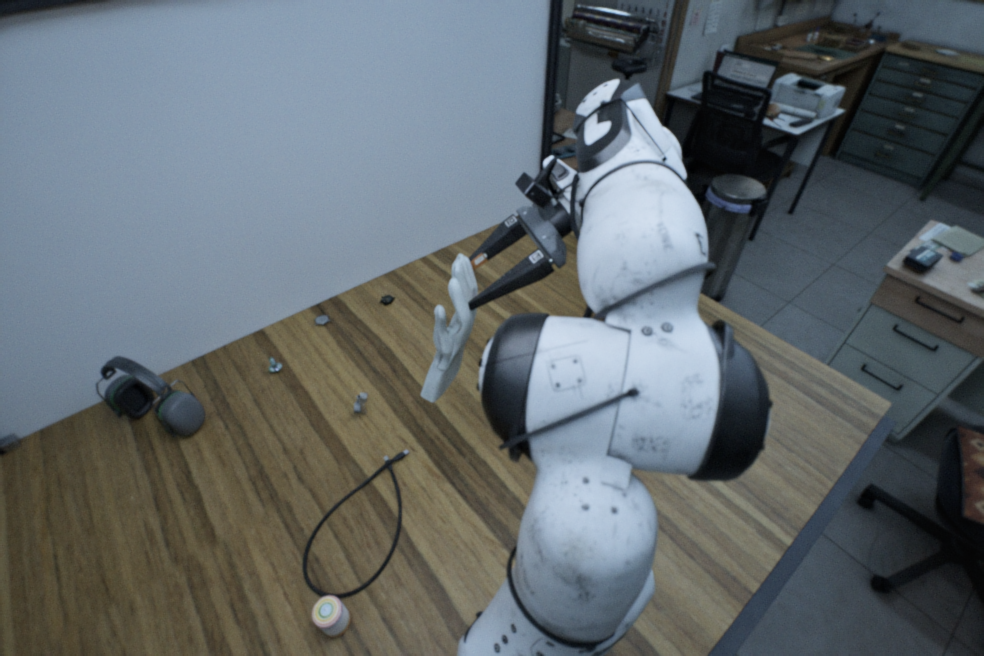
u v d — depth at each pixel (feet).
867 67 11.734
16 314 3.146
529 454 1.144
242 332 4.386
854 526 5.613
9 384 3.341
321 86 3.650
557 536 1.032
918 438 6.500
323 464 3.433
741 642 2.585
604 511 1.027
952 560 4.996
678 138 11.523
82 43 2.643
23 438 3.592
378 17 3.633
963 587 5.054
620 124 1.506
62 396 3.636
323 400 3.862
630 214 1.131
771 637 4.783
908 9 11.598
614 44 9.887
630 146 1.442
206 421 3.714
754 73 9.469
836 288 8.983
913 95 11.225
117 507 3.184
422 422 3.697
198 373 4.086
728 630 2.631
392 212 4.740
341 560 2.936
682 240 1.075
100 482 3.321
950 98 10.732
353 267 4.802
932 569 4.851
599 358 1.069
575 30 10.404
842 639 4.742
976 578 4.744
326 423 3.696
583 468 1.095
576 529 1.019
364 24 3.597
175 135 3.205
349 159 4.136
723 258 7.949
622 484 1.070
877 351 6.034
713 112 9.333
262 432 3.637
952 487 4.350
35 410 3.556
